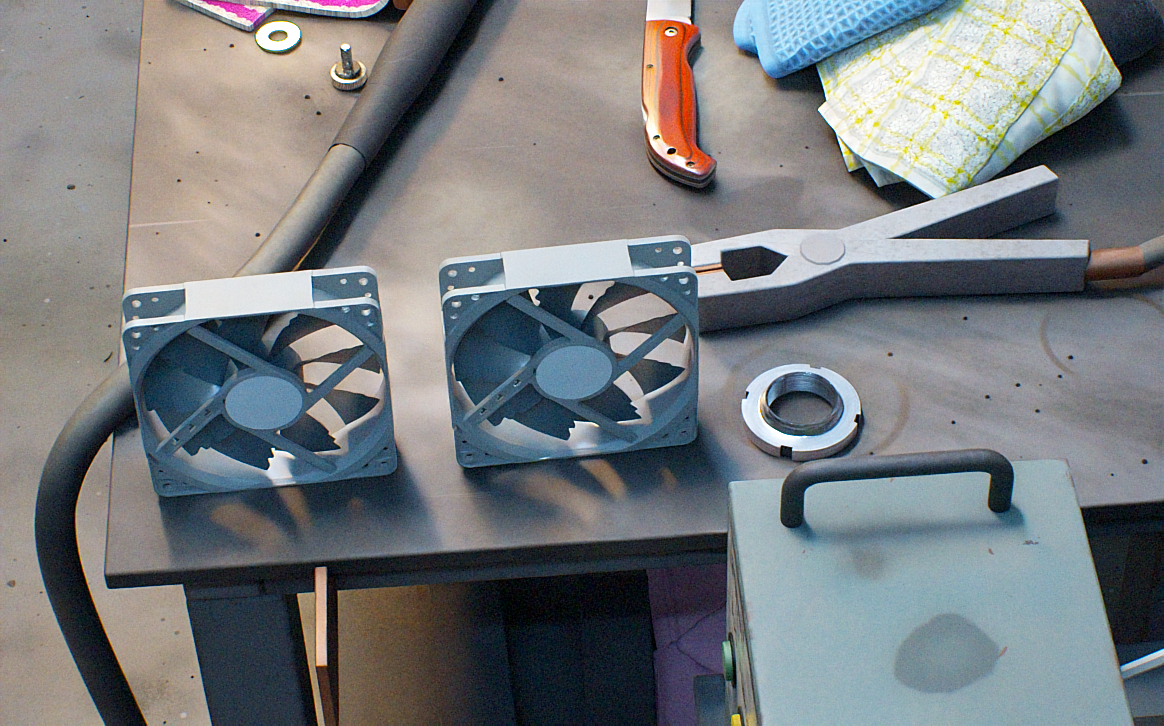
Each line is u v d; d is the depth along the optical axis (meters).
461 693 1.945
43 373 2.613
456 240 1.474
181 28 1.604
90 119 2.866
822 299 1.423
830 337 1.416
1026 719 1.122
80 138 2.846
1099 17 1.532
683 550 1.381
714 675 1.403
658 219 1.480
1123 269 1.421
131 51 2.941
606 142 1.524
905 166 1.467
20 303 2.680
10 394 2.596
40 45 2.953
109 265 2.713
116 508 1.349
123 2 2.999
